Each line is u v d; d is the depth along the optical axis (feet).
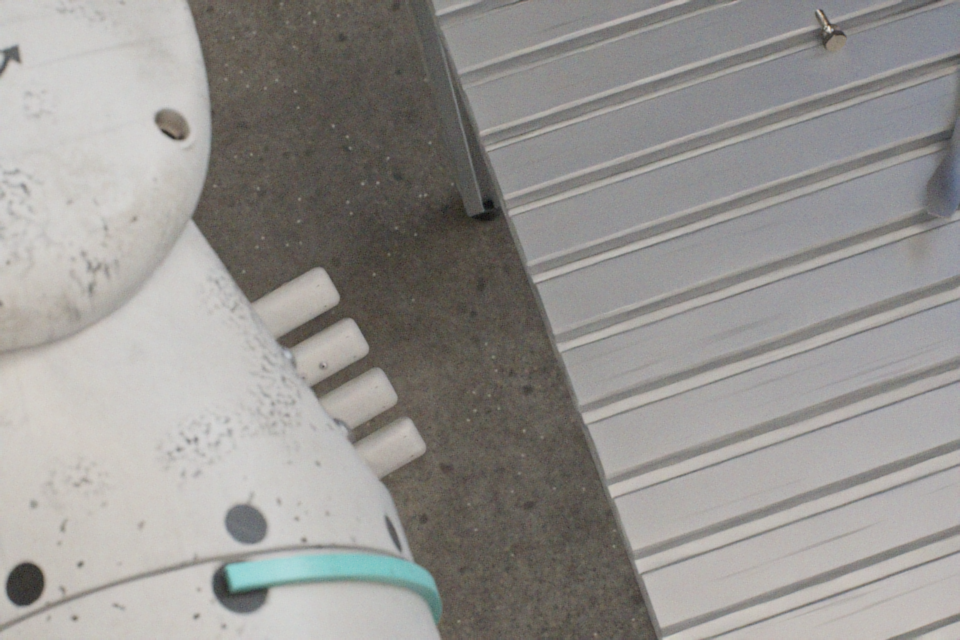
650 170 2.619
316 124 5.737
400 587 1.088
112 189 1.024
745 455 2.440
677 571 2.390
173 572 0.996
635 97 2.707
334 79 5.792
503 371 5.353
